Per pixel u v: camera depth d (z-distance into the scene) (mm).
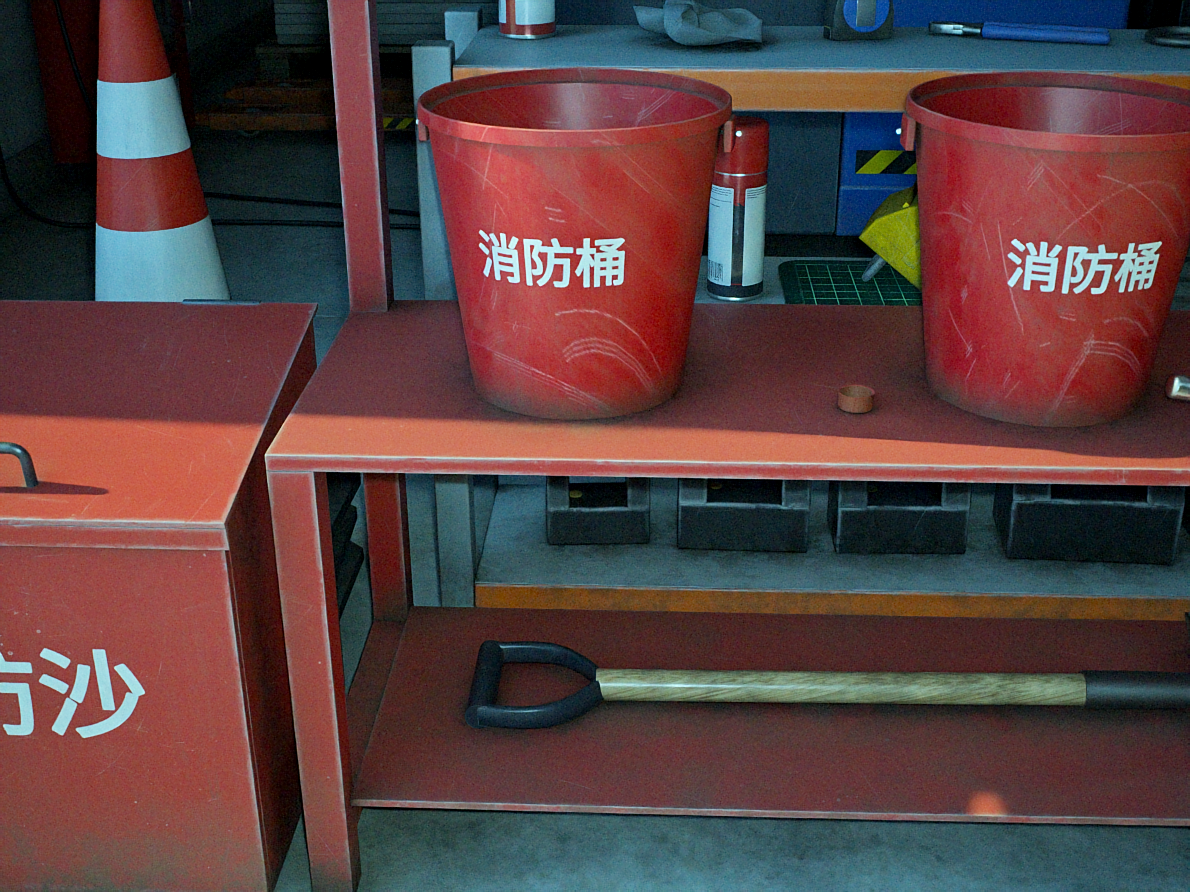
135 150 1624
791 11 3009
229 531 1242
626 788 1418
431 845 1508
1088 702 1509
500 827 1533
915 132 1261
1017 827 1527
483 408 1323
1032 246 1202
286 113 4347
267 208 3715
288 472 1241
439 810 1559
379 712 1534
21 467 1236
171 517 1206
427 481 2282
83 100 3840
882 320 1529
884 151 3117
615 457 1227
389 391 1360
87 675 1287
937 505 1787
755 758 1460
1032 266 1211
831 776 1433
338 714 1350
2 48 3632
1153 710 1529
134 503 1223
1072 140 1143
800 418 1299
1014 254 1213
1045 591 1729
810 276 1766
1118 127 1361
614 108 1399
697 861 1484
